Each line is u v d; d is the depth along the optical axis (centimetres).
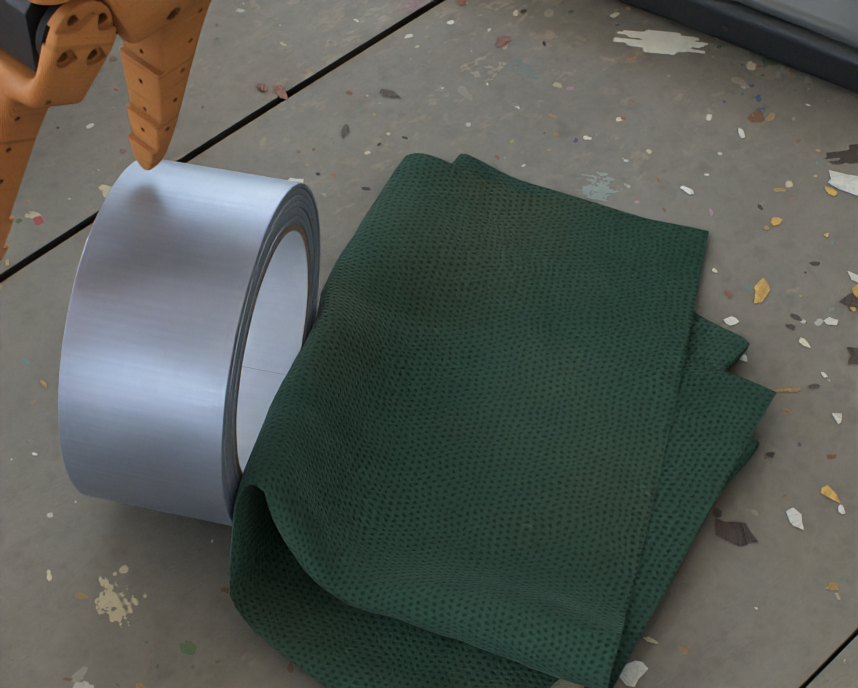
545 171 67.1
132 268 49.9
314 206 56.3
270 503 51.9
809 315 62.7
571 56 71.3
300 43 71.7
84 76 44.3
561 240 64.3
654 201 66.2
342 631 53.7
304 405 55.0
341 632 53.7
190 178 52.4
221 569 55.8
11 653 53.8
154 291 49.7
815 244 64.9
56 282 63.4
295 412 54.5
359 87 70.0
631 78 70.5
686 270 63.7
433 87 70.0
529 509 56.3
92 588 55.3
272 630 53.2
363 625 54.0
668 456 57.7
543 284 62.4
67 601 55.0
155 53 48.4
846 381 60.8
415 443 57.8
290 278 57.4
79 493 57.6
